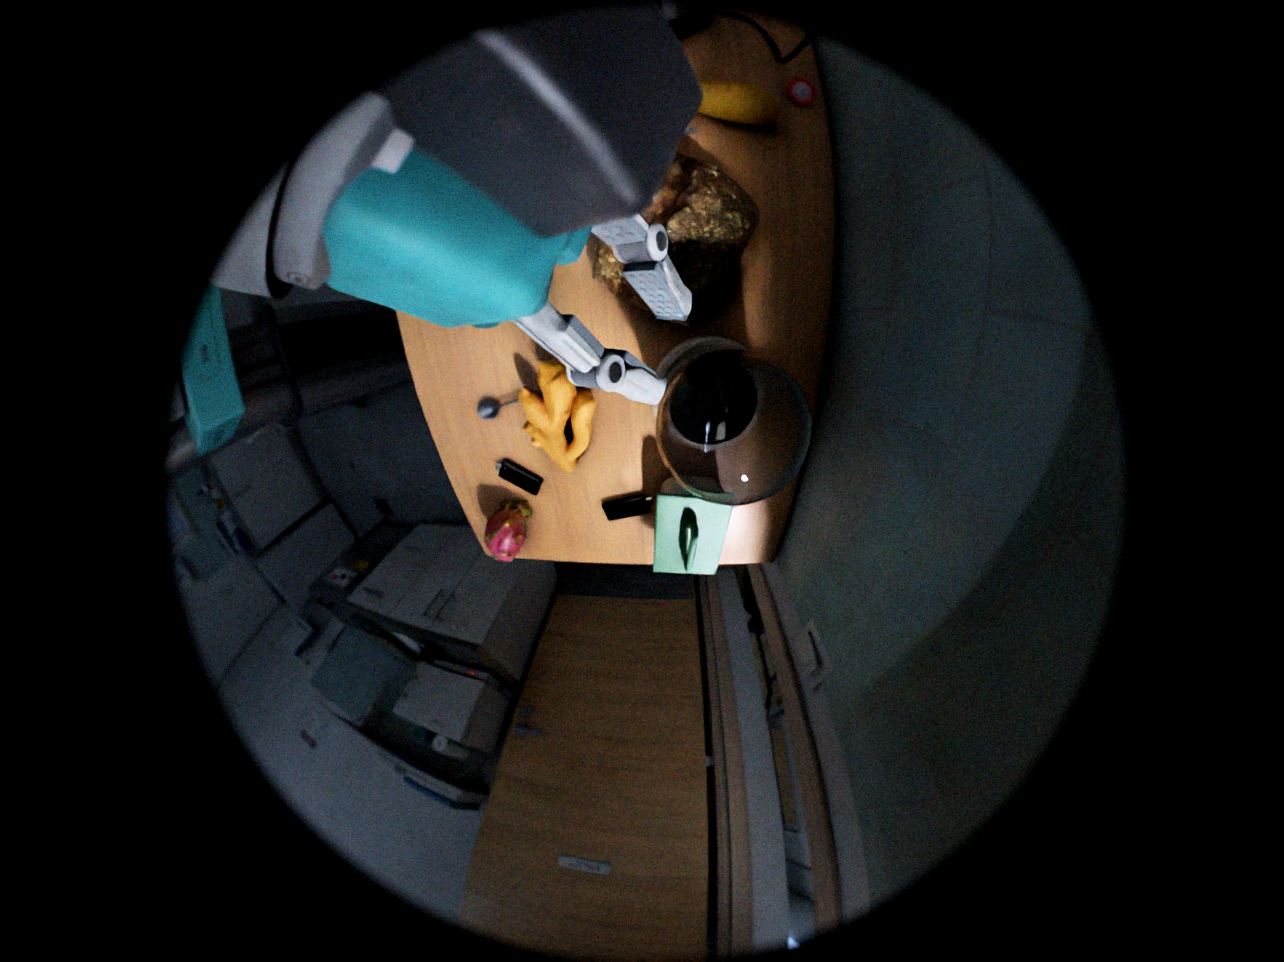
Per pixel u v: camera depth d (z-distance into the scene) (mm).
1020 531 80
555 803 667
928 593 149
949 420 135
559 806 658
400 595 1079
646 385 98
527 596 1329
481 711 851
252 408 239
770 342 290
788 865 1578
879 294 183
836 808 170
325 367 403
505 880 352
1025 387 72
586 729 952
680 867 458
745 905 290
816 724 275
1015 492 85
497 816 580
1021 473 80
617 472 399
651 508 430
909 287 146
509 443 384
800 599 375
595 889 378
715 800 695
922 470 165
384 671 1144
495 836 505
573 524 460
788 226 217
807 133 148
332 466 1590
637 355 311
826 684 269
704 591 1642
